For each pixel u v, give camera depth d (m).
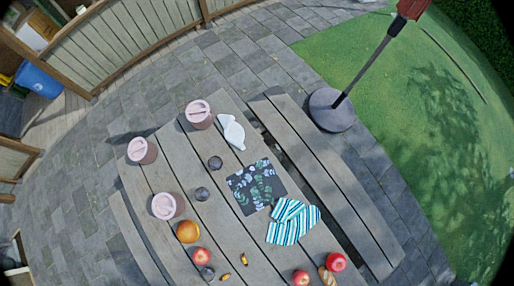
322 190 1.009
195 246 0.673
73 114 1.786
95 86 1.654
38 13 1.223
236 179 0.752
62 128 1.733
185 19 1.762
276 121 1.147
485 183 1.279
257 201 0.722
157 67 1.894
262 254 0.658
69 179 1.519
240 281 0.624
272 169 0.760
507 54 1.470
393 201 1.357
